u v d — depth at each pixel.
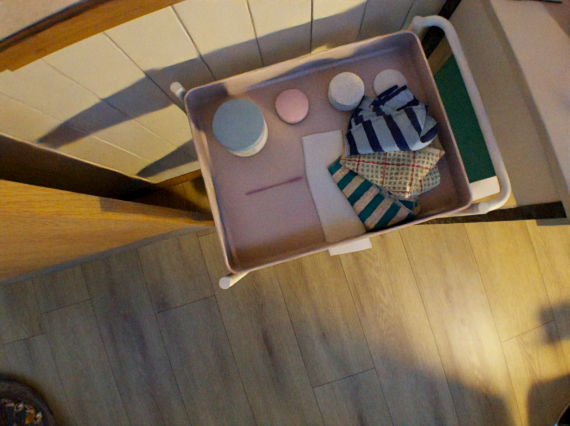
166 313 1.275
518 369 1.225
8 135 0.556
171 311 1.275
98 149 0.758
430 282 1.263
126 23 0.412
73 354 1.267
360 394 1.233
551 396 1.210
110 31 0.415
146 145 0.835
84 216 0.495
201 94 0.549
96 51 0.442
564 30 0.461
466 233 1.276
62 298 1.288
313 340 1.254
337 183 0.543
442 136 0.541
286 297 1.270
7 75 0.411
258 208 0.553
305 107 0.552
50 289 1.292
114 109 0.612
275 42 0.575
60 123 0.587
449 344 1.241
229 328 1.265
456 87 0.753
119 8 0.360
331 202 0.551
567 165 0.444
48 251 0.713
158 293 1.282
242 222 0.552
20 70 0.414
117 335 1.271
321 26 0.570
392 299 1.261
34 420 1.220
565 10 0.464
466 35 0.572
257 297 1.273
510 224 1.275
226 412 1.237
